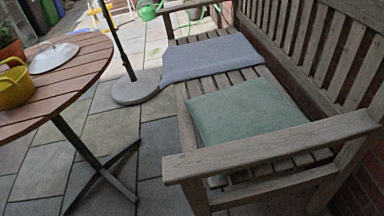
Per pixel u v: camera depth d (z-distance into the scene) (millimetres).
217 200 591
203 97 784
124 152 1245
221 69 1010
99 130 1475
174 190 1060
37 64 689
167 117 1469
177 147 1259
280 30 848
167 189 1070
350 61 513
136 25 2976
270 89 747
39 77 672
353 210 697
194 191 490
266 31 986
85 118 1599
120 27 3033
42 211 1056
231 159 440
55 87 599
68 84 598
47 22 3658
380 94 422
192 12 2637
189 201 523
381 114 425
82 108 1702
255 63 1010
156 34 2602
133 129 1430
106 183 1146
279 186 591
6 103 531
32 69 692
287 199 937
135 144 1302
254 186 604
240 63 1017
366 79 471
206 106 735
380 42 412
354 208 690
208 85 959
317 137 445
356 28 473
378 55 424
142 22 3030
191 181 456
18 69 609
